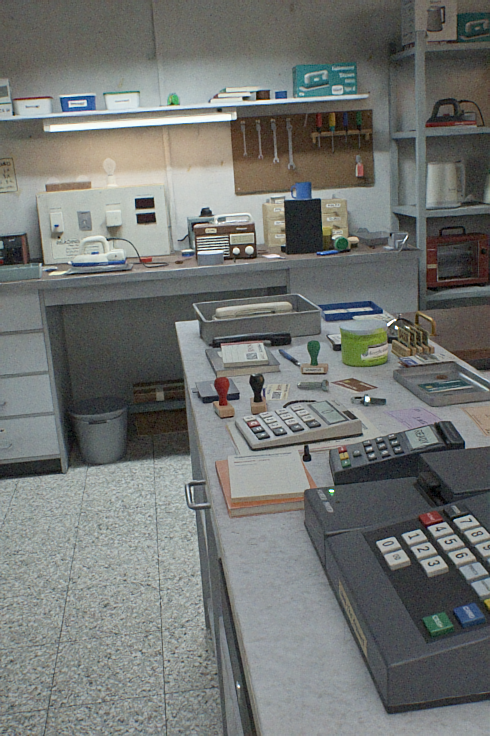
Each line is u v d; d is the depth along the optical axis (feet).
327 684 2.248
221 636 3.394
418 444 3.510
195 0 12.561
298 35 12.879
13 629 8.096
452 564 2.424
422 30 11.611
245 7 12.676
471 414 4.296
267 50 12.880
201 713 6.709
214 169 13.253
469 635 2.102
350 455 3.613
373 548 2.618
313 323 6.286
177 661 7.419
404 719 2.091
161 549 9.541
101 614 8.264
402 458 3.463
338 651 2.391
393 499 2.972
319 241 11.908
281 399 4.788
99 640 7.820
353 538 2.711
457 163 12.736
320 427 3.991
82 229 12.624
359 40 13.013
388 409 4.492
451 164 12.441
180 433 13.421
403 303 11.910
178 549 9.514
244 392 4.978
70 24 12.429
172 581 8.813
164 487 11.302
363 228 13.492
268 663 2.357
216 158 13.212
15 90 12.574
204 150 13.157
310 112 13.208
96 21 12.464
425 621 2.168
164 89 12.790
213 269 11.386
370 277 11.748
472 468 2.967
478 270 13.007
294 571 2.856
